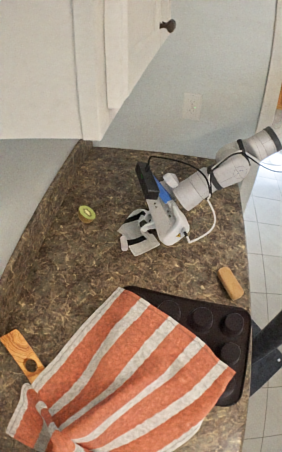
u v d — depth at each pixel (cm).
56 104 23.6
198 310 62.1
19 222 67.0
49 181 82.1
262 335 106.1
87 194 93.9
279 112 386.4
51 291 68.4
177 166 105.4
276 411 111.0
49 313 64.1
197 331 61.0
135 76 27.5
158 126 103.9
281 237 200.5
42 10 16.1
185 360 53.9
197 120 98.6
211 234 82.1
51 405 45.6
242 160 61.9
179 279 71.5
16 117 25.1
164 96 93.6
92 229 83.1
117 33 19.5
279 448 92.5
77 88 22.2
